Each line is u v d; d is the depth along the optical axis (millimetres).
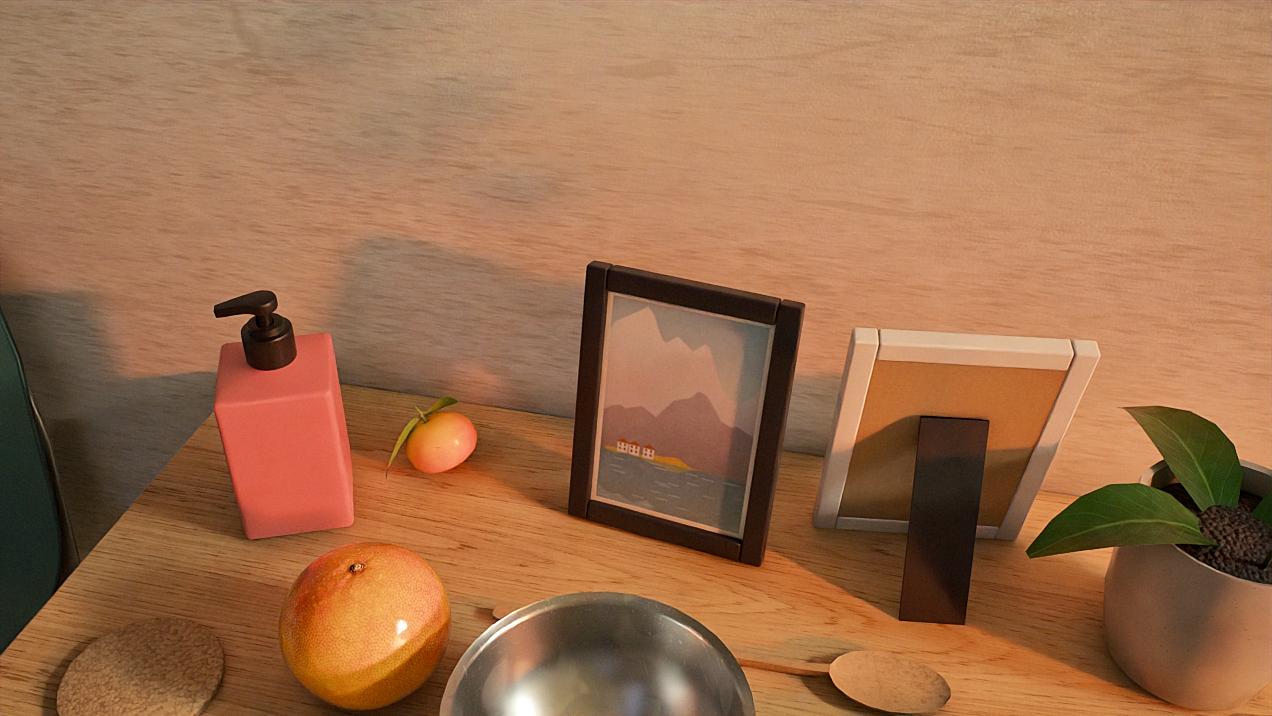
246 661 708
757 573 779
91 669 693
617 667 668
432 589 661
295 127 826
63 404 1058
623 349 760
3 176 915
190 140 853
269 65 801
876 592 766
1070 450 834
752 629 737
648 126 762
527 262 848
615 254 826
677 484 784
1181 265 733
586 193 802
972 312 787
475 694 622
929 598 740
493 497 840
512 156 799
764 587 768
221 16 787
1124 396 798
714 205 785
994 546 805
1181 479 679
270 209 873
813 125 735
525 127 783
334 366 794
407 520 818
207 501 831
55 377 1039
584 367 769
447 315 894
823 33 699
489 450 886
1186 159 693
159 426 1046
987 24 674
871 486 777
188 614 740
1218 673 650
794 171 757
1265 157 682
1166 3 645
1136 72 671
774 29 705
